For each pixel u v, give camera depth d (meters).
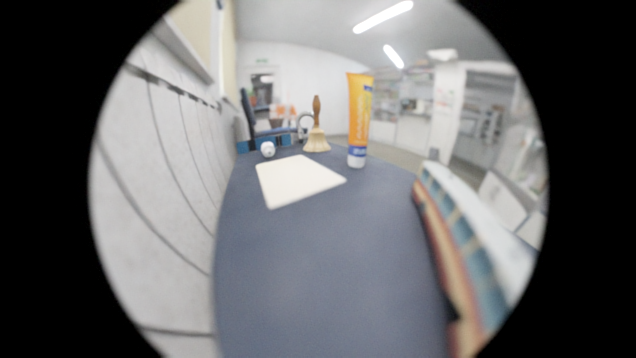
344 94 3.098
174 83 0.067
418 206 0.119
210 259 0.122
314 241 0.092
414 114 1.814
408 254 0.071
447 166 1.563
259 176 0.196
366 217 0.113
